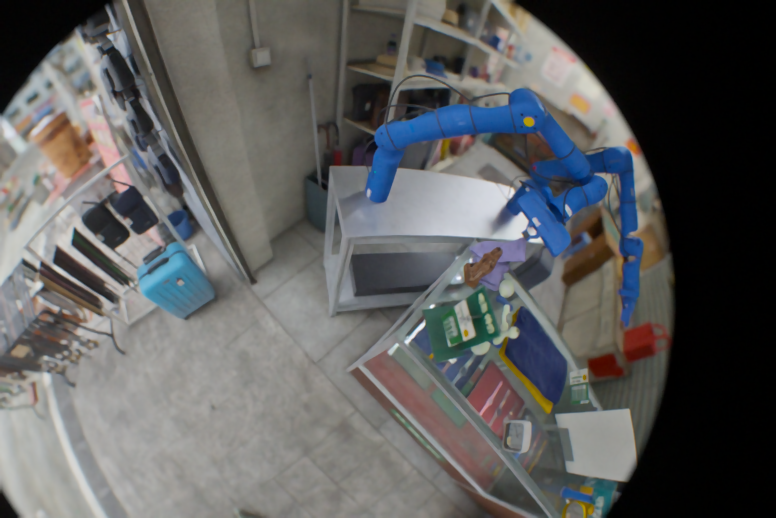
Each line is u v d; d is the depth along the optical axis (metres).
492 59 1.362
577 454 0.316
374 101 1.020
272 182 1.362
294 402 1.392
